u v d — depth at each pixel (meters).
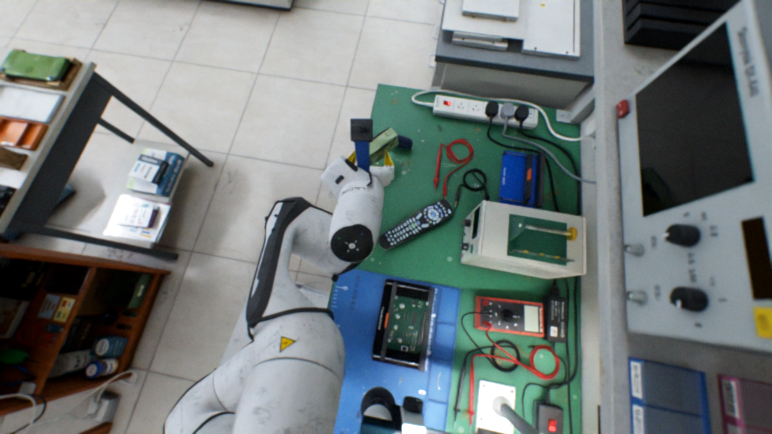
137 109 1.190
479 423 0.659
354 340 0.716
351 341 0.715
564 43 0.834
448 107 0.868
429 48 1.915
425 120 0.891
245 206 1.627
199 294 1.497
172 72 1.893
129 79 1.883
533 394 0.681
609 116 0.383
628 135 0.350
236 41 1.956
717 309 0.224
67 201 1.652
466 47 0.854
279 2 1.925
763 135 0.214
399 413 0.471
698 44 0.278
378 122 0.891
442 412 0.670
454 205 0.813
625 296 0.320
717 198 0.238
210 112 1.803
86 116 1.016
